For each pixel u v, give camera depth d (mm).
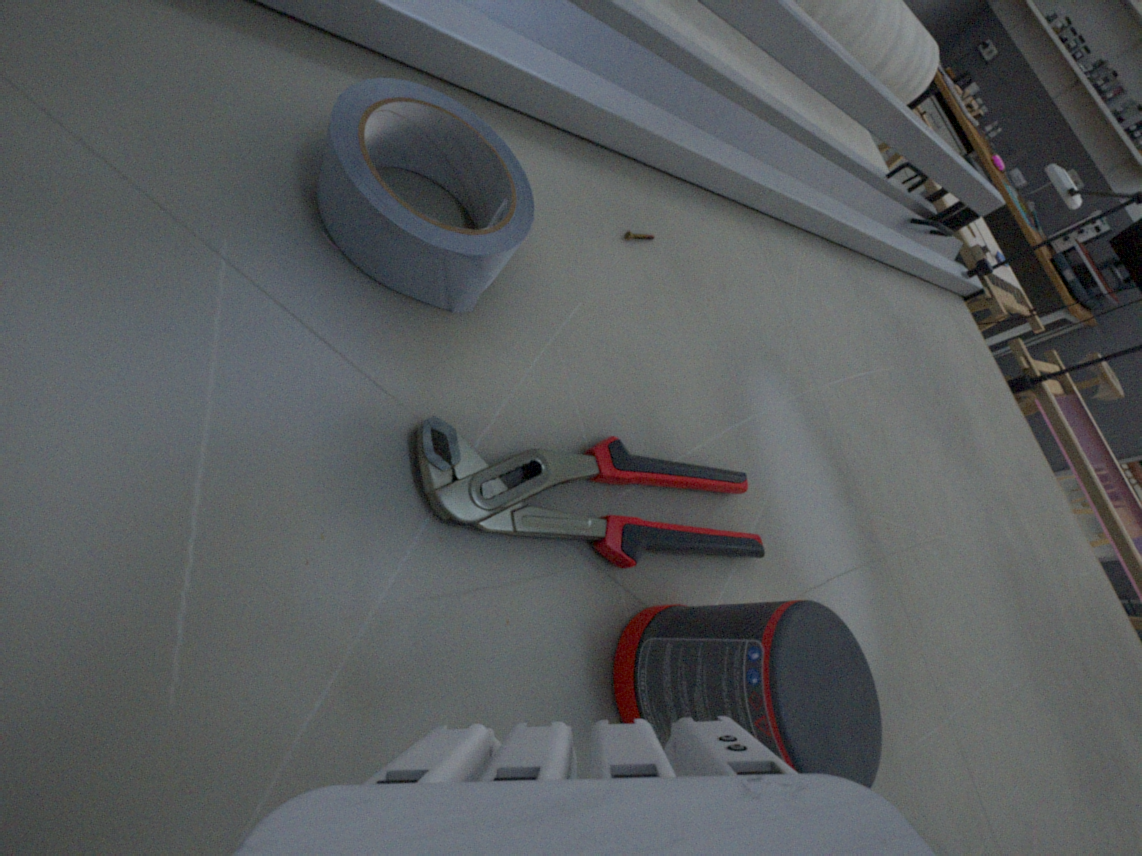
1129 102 2937
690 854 51
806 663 188
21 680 142
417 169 294
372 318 246
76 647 150
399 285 253
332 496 206
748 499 362
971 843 362
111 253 193
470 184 295
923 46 929
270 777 164
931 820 346
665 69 456
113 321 185
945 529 539
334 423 217
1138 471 2930
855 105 610
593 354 326
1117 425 3003
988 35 3468
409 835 56
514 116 373
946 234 827
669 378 362
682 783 61
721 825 54
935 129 3199
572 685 234
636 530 270
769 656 182
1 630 143
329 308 235
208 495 182
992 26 3449
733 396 401
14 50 200
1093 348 3079
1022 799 424
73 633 151
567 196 373
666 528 284
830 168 645
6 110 191
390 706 190
